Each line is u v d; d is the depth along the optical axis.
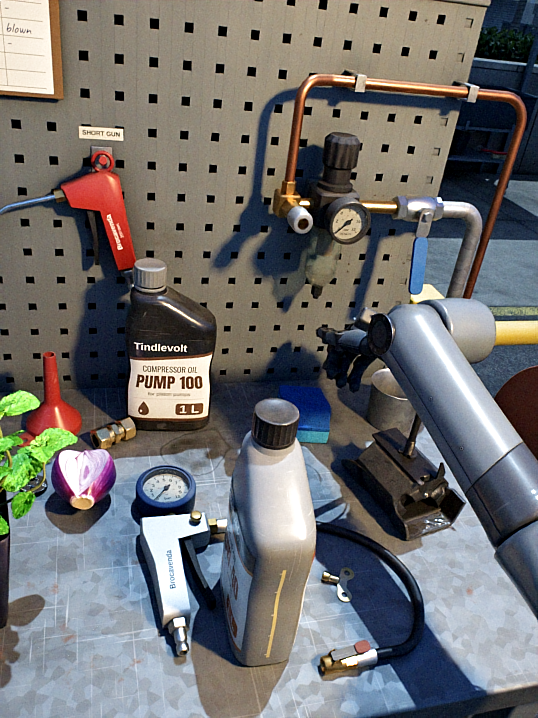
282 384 0.964
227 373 0.941
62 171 0.731
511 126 5.491
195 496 0.737
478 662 0.592
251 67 0.737
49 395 0.781
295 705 0.536
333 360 0.847
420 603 0.630
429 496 0.731
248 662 0.552
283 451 0.513
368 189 0.835
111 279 0.817
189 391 0.799
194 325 0.752
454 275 0.876
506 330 1.182
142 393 0.792
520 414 0.924
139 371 0.775
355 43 0.732
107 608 0.596
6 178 0.720
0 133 0.694
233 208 0.804
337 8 0.707
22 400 0.456
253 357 0.936
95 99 0.698
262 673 0.558
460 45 0.762
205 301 0.867
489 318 0.648
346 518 0.734
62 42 0.662
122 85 0.697
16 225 0.751
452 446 0.542
